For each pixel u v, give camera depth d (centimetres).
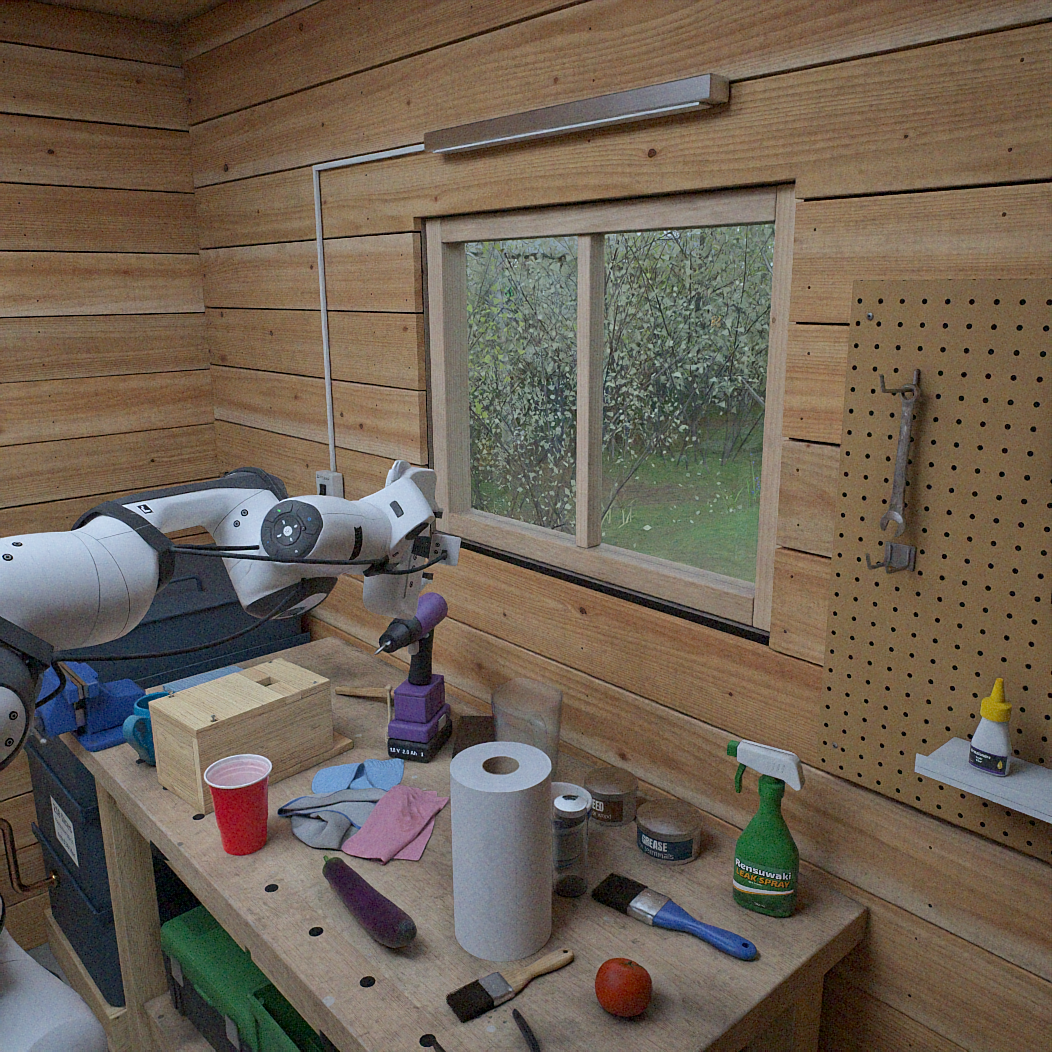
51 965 238.1
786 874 118.7
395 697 161.0
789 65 111.3
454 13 153.3
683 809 136.3
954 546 103.8
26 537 82.7
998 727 97.6
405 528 110.2
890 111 103.4
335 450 206.0
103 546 86.5
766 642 130.6
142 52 223.0
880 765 115.4
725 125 119.2
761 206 120.5
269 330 219.5
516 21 144.0
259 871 131.1
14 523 222.8
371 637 208.5
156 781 155.3
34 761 217.6
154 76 226.0
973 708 105.3
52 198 215.9
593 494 156.1
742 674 132.3
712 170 121.8
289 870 131.3
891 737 113.6
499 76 148.2
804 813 128.5
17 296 214.7
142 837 185.7
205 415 249.7
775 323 121.9
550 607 160.9
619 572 151.0
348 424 200.2
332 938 117.5
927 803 111.6
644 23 125.8
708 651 136.2
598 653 153.9
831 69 107.6
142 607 88.7
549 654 163.3
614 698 152.9
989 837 109.2
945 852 113.7
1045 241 94.1
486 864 110.1
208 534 256.4
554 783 136.4
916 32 99.9
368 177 179.4
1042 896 105.8
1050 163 92.6
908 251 104.6
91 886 201.0
